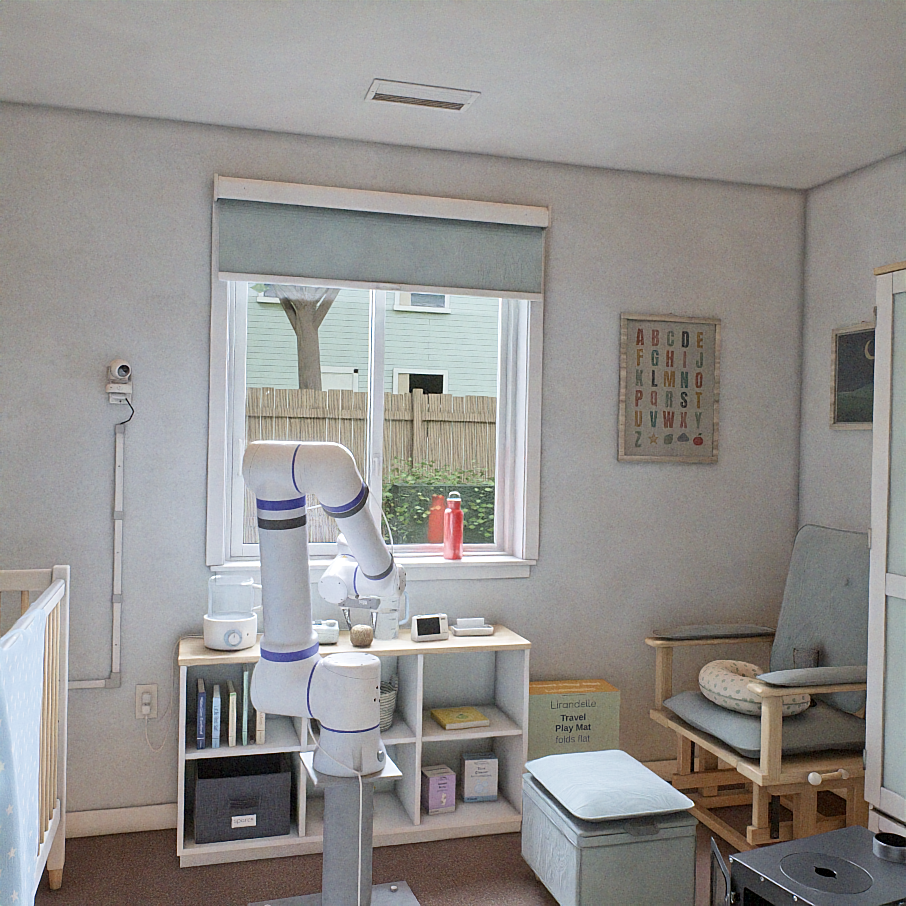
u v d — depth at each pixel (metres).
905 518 2.489
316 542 3.350
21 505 2.966
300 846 2.923
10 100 2.928
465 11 2.254
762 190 3.719
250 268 3.116
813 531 3.335
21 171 2.954
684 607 3.644
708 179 3.646
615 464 3.552
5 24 2.379
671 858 2.482
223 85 2.765
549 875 2.596
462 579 3.385
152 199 3.066
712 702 3.147
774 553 3.757
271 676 2.410
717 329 3.648
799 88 2.698
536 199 3.448
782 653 3.299
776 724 2.738
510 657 3.235
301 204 3.133
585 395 3.513
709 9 2.218
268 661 2.408
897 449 2.521
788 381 3.765
